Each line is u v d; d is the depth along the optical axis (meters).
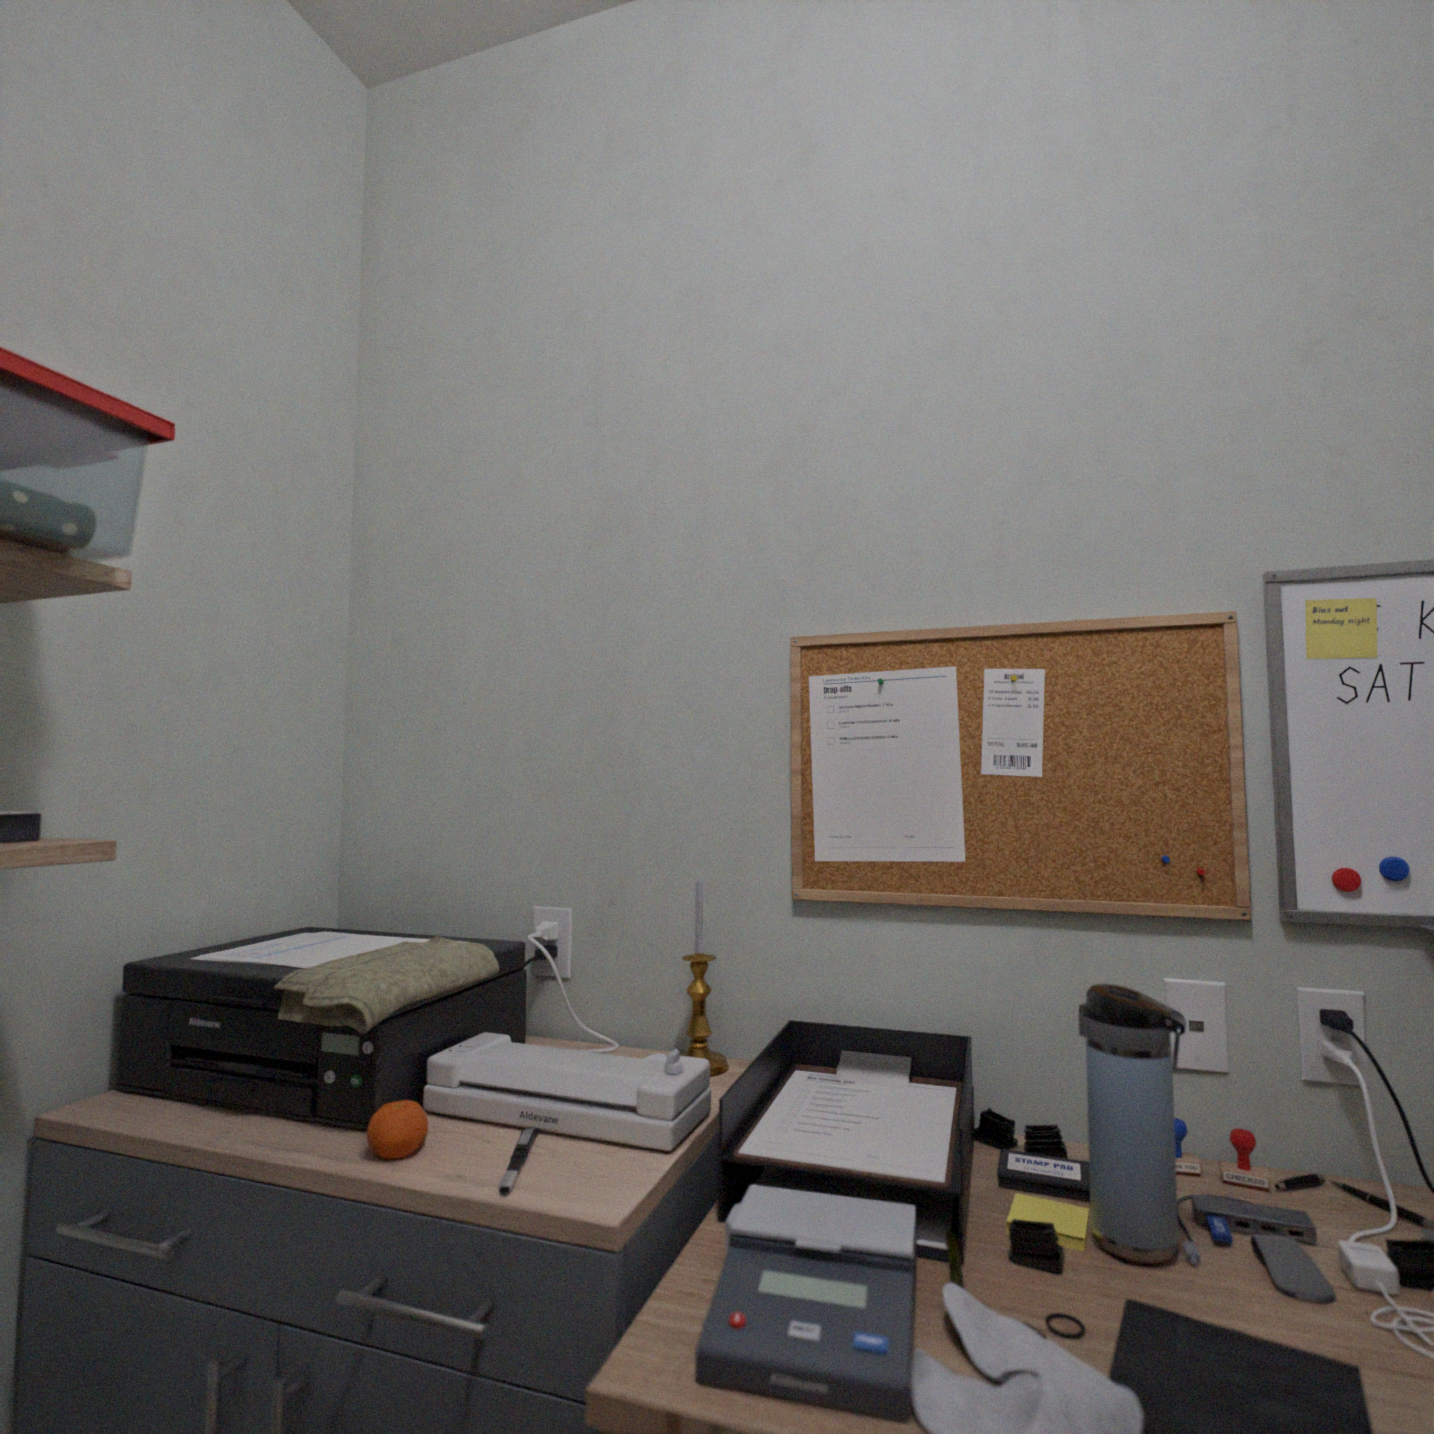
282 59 1.480
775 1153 0.910
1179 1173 1.019
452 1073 1.041
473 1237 0.834
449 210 1.591
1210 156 1.167
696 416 1.393
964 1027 1.188
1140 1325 0.732
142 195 1.229
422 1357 0.843
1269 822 1.086
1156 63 1.199
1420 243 1.079
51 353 1.105
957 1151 0.925
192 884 1.278
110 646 1.169
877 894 1.223
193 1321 0.940
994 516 1.226
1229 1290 0.786
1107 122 1.215
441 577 1.535
